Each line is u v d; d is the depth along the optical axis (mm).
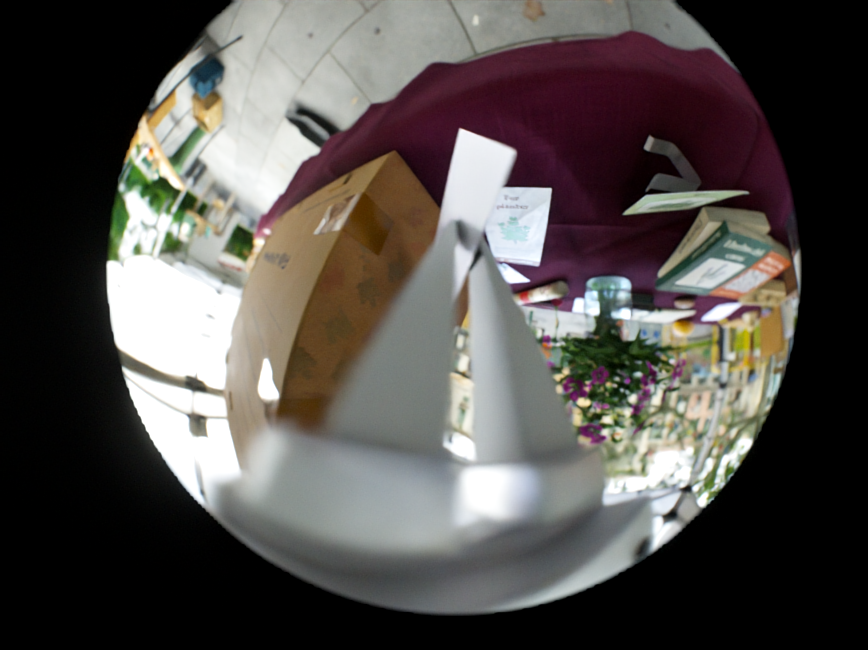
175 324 826
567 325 5033
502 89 113
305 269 171
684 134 67
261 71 411
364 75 576
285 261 232
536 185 197
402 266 232
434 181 238
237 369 215
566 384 247
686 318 382
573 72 82
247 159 1228
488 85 116
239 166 1356
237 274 3588
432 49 457
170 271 961
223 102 488
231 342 337
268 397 110
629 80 64
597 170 149
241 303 397
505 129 146
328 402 142
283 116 779
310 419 122
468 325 3982
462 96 129
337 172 260
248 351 196
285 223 392
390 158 194
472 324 62
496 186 63
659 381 186
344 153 227
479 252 86
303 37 320
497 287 63
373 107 318
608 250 258
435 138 174
